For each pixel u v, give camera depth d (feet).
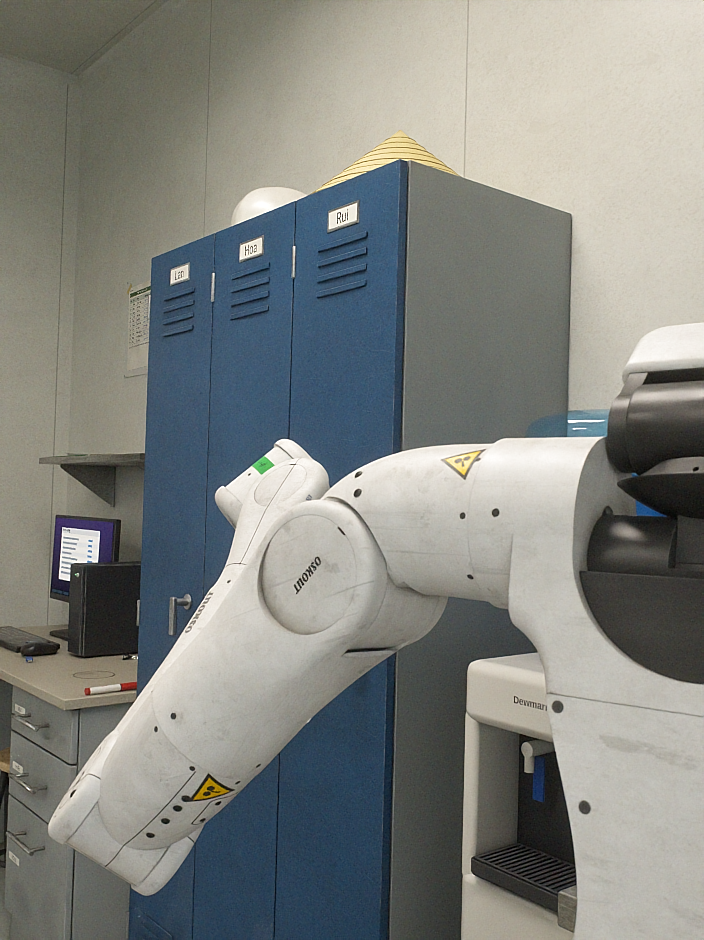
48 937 7.355
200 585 6.549
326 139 8.105
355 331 5.308
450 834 5.258
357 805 5.121
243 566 2.644
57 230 12.240
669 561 1.570
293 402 5.757
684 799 1.425
